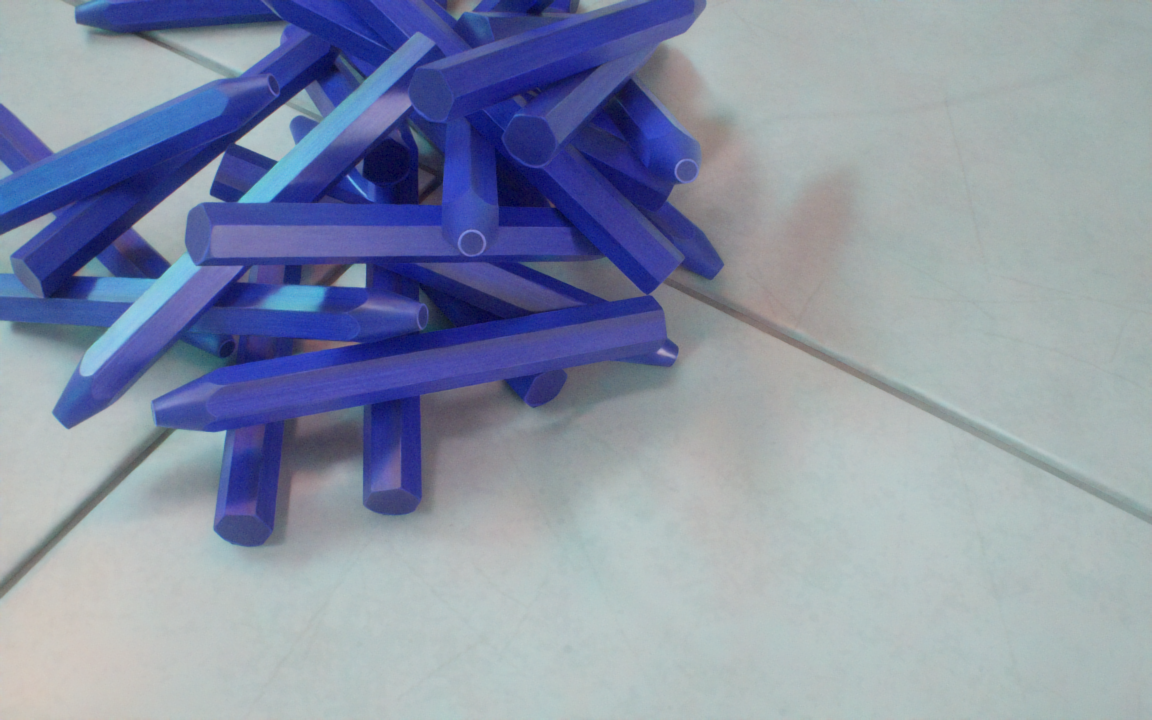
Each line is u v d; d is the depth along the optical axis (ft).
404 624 1.001
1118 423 1.183
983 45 1.560
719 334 1.219
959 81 1.506
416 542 1.050
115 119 1.357
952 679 1.001
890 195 1.363
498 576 1.035
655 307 1.122
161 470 1.074
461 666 0.982
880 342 1.227
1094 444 1.165
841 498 1.108
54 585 0.995
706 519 1.085
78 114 1.359
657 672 0.990
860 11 1.583
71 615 0.979
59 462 1.071
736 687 0.986
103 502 1.049
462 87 1.006
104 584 1.000
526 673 0.982
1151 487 1.137
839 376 1.196
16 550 1.012
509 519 1.071
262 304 1.048
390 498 1.040
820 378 1.193
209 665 0.964
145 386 1.130
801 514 1.094
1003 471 1.138
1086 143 1.452
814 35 1.540
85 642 0.966
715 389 1.176
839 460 1.134
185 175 1.178
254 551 1.032
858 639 1.020
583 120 1.093
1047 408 1.189
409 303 1.023
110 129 1.112
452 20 1.236
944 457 1.144
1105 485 1.138
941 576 1.063
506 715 0.958
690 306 1.239
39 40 1.439
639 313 1.113
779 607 1.035
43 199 1.124
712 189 1.347
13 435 1.085
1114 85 1.534
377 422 1.064
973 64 1.532
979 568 1.070
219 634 0.982
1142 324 1.270
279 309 1.041
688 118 1.419
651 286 1.129
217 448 1.094
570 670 0.986
